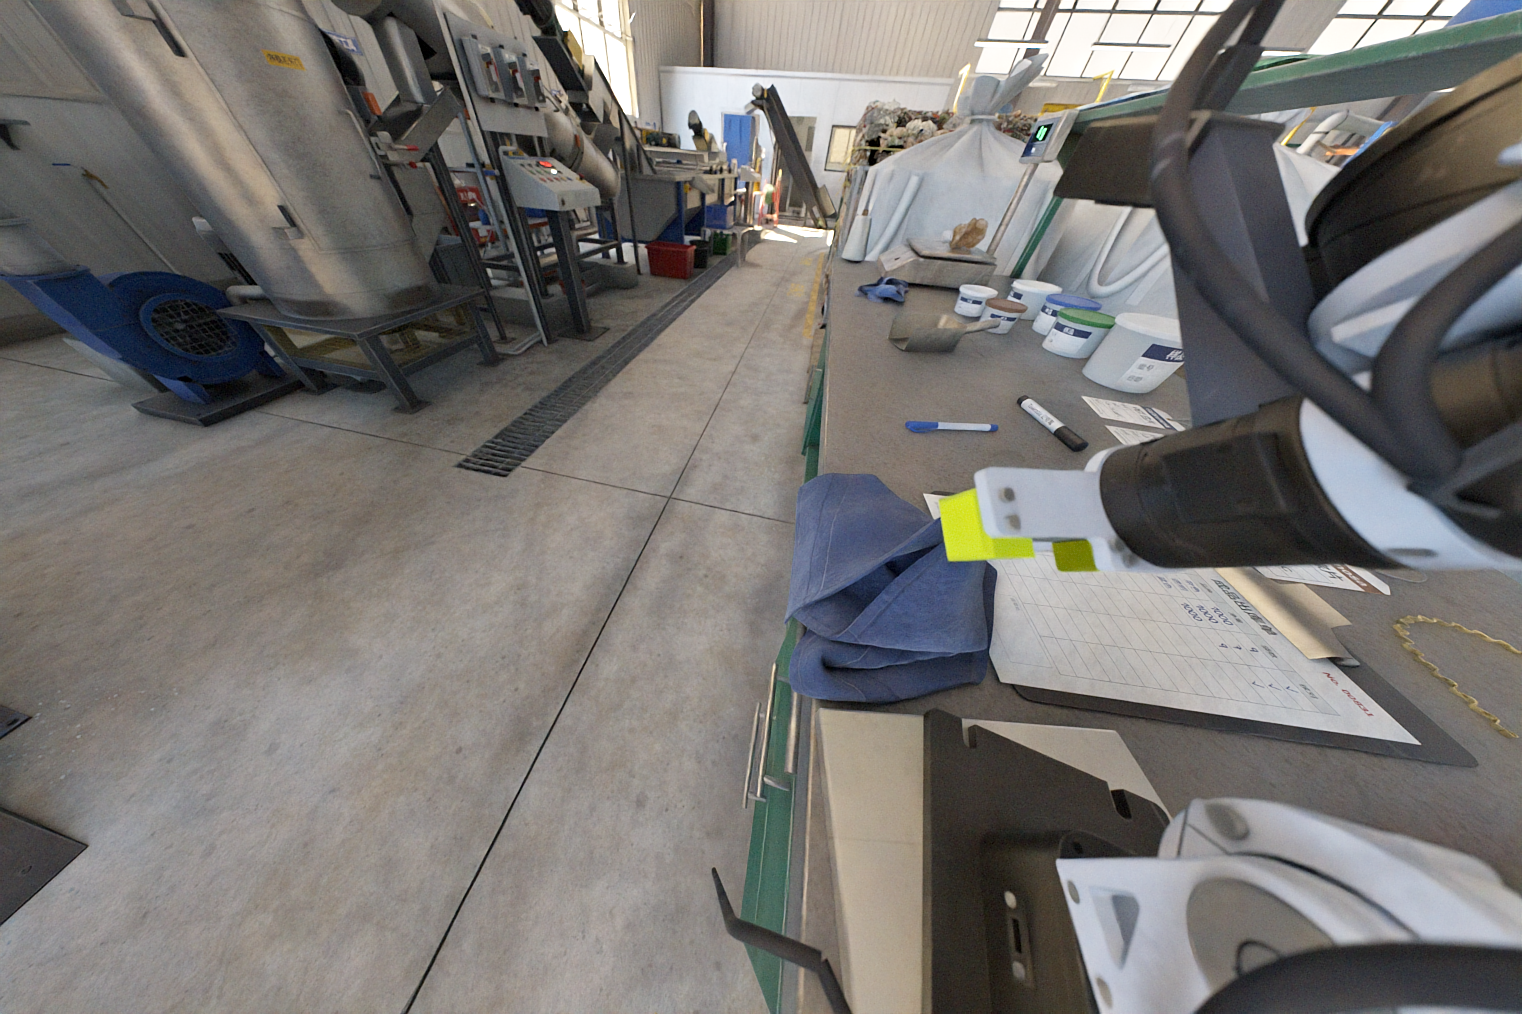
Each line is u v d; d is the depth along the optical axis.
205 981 0.624
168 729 0.878
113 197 2.477
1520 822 0.219
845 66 10.757
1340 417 0.081
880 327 0.847
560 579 1.244
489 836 0.774
